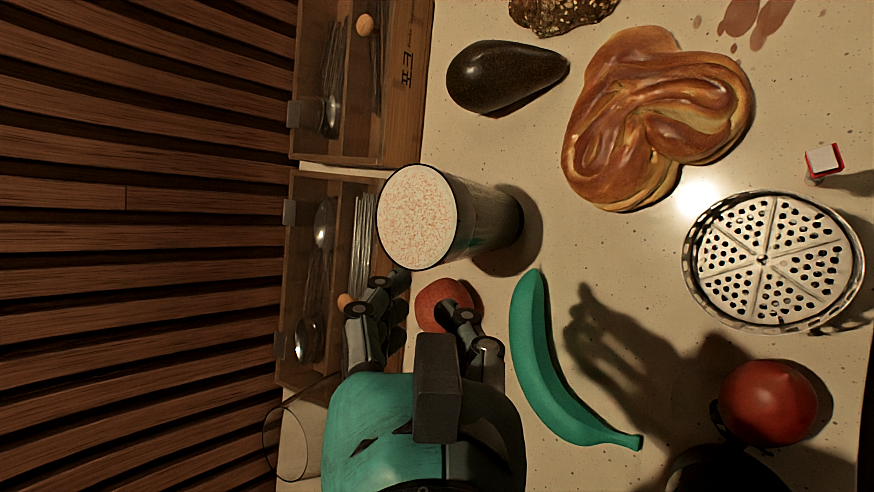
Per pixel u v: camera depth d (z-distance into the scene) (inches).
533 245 19.77
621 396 17.94
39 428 20.87
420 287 23.18
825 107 14.48
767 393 13.33
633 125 15.63
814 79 14.61
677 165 16.11
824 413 14.69
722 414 14.52
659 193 16.38
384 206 16.51
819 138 14.54
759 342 15.46
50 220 19.88
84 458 22.10
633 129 15.61
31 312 19.53
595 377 18.47
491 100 18.66
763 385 13.45
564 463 19.26
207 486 26.35
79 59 19.47
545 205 19.44
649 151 15.57
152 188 22.02
